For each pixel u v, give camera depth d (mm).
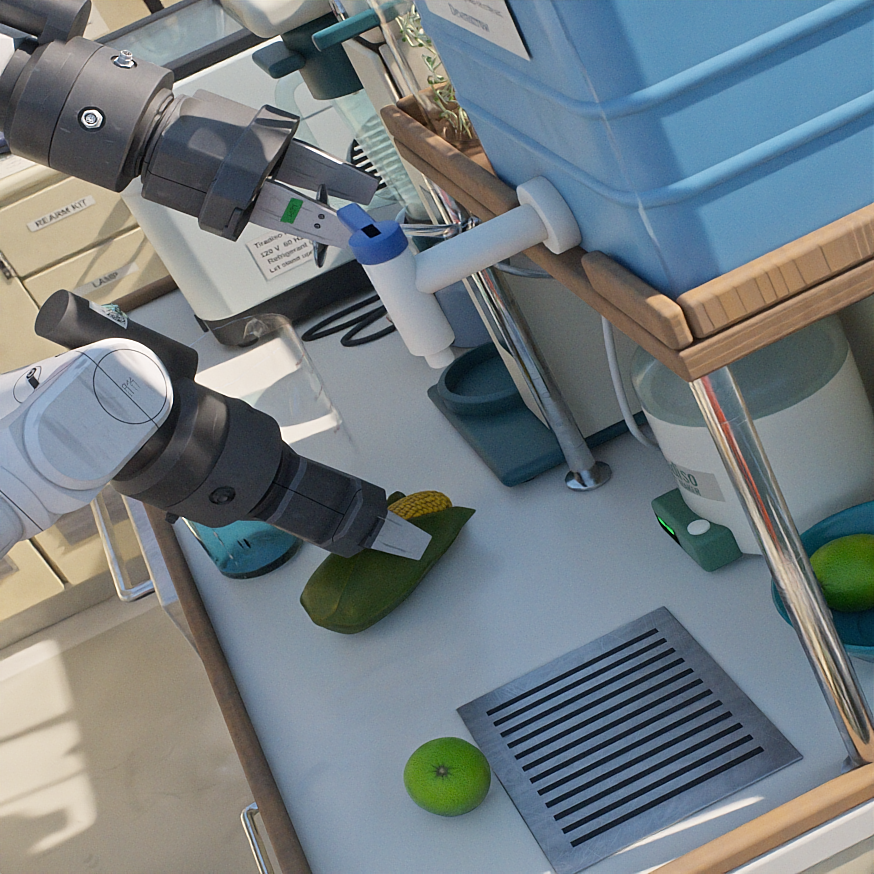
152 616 2836
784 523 719
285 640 1114
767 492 707
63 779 2530
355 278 1527
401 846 906
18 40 944
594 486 1132
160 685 2650
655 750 894
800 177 645
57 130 933
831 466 948
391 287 733
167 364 980
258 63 1098
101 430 889
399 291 734
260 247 1479
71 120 929
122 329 960
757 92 621
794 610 751
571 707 949
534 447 1171
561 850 857
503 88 717
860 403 954
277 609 1150
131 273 2600
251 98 1412
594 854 847
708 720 899
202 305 1500
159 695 2627
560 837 865
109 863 2322
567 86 622
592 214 700
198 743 2483
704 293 645
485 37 687
